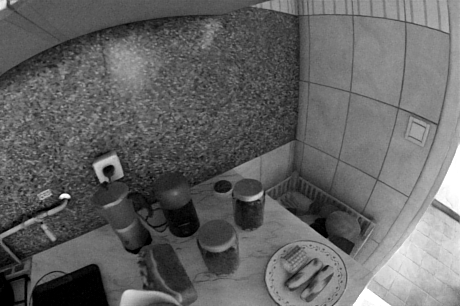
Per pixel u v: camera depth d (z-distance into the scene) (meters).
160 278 0.323
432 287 0.670
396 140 0.513
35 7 0.081
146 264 0.345
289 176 1.064
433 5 0.189
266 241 0.479
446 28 0.194
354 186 0.736
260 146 0.821
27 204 0.342
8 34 0.083
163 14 0.361
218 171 0.741
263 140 0.816
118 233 0.407
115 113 0.445
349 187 0.762
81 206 0.469
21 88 0.248
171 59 0.471
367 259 0.747
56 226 0.426
